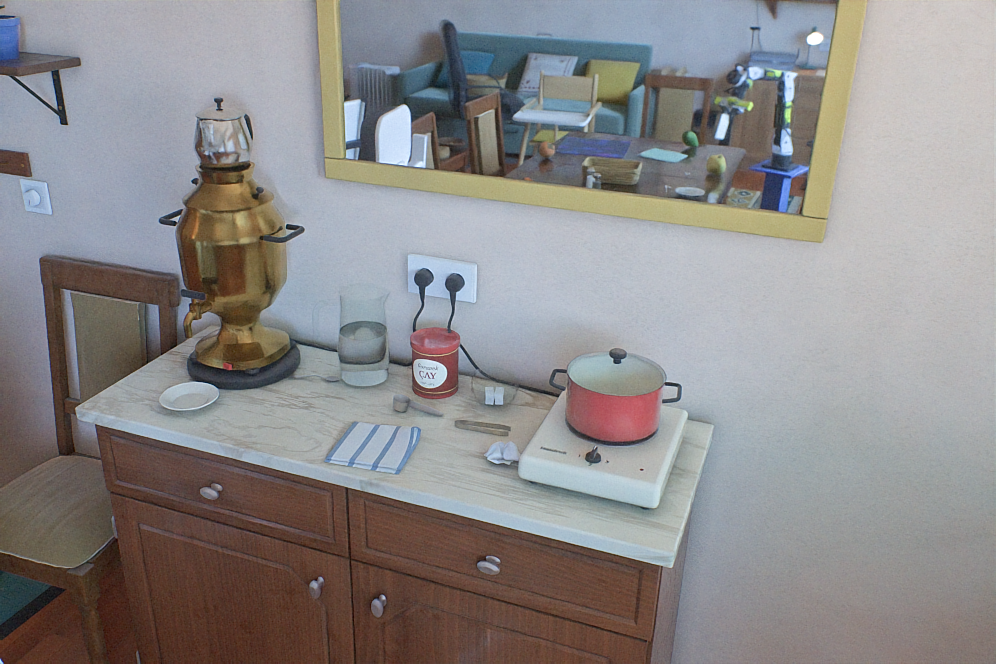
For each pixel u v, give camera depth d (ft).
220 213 5.773
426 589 5.506
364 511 5.462
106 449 6.063
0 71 6.254
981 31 4.626
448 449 5.560
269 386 6.241
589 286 5.944
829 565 6.100
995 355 5.205
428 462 5.422
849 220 5.207
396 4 5.619
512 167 5.758
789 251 5.395
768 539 6.190
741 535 6.253
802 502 5.993
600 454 5.172
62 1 6.565
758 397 5.820
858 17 4.718
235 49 6.208
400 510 5.351
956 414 5.412
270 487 5.644
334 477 5.329
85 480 7.235
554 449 5.209
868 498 5.816
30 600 8.229
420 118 5.854
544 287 6.064
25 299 7.898
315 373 6.434
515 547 5.131
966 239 5.025
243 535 5.906
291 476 5.547
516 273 6.098
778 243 5.400
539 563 5.111
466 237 6.129
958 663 6.037
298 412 5.926
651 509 5.044
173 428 5.705
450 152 5.870
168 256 7.131
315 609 5.928
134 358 7.342
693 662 6.819
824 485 5.891
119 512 6.267
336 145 6.111
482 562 5.150
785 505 6.046
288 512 5.670
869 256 5.243
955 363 5.301
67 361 8.010
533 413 5.991
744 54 5.015
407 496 5.184
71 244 7.453
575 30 5.292
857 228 5.208
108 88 6.715
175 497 6.015
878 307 5.336
